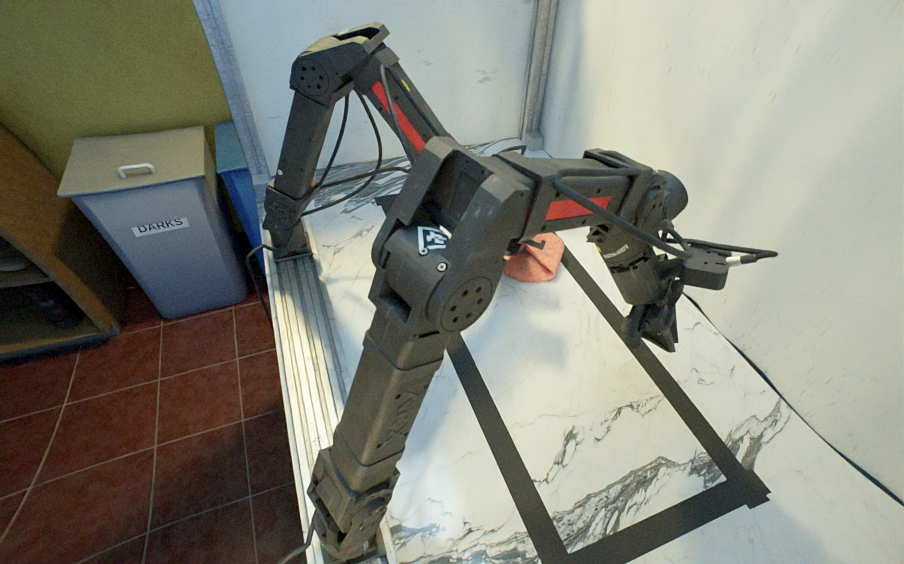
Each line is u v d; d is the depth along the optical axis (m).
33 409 1.479
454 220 0.343
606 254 0.542
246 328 1.727
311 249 0.891
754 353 0.779
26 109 1.477
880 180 0.559
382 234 0.350
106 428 1.433
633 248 0.527
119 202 1.369
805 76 0.602
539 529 0.590
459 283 0.311
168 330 1.706
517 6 1.063
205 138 1.604
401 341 0.352
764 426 0.702
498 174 0.306
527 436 0.678
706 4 0.706
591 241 0.537
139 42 1.436
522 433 0.681
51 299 1.525
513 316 0.839
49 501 1.298
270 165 1.107
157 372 1.579
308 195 0.806
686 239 0.531
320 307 0.797
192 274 1.640
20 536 1.252
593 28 0.956
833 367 0.653
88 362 1.597
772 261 0.698
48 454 1.382
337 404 0.669
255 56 0.942
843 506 0.627
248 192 1.504
